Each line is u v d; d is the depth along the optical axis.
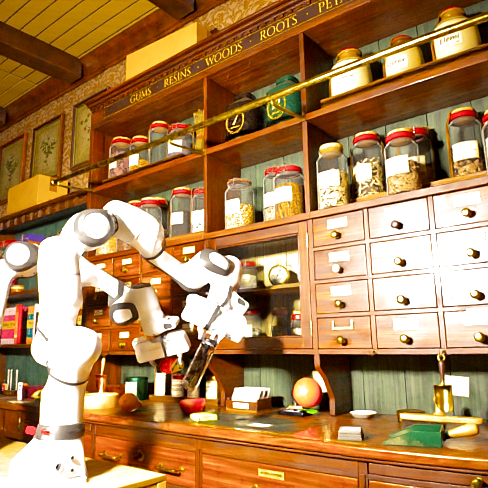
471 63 1.407
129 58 2.482
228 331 1.486
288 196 1.779
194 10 2.582
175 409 1.856
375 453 1.109
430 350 1.380
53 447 1.212
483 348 1.295
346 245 1.589
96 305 2.382
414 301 1.428
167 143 2.324
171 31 2.709
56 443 1.223
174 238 2.260
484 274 1.320
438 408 1.397
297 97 1.871
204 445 1.455
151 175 2.281
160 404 2.027
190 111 2.417
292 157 2.046
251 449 1.350
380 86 1.624
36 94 3.508
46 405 1.259
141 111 2.412
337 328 1.562
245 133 1.974
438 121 1.683
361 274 1.542
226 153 2.033
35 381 3.032
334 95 1.749
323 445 1.191
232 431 1.369
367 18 1.744
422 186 1.568
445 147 1.655
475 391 1.488
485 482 0.980
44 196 2.960
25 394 2.771
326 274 1.619
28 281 3.259
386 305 1.478
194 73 2.158
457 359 1.535
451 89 1.547
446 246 1.394
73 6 2.649
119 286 1.818
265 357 1.985
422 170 1.589
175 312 2.036
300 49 1.813
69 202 2.724
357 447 1.139
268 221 1.784
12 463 1.193
